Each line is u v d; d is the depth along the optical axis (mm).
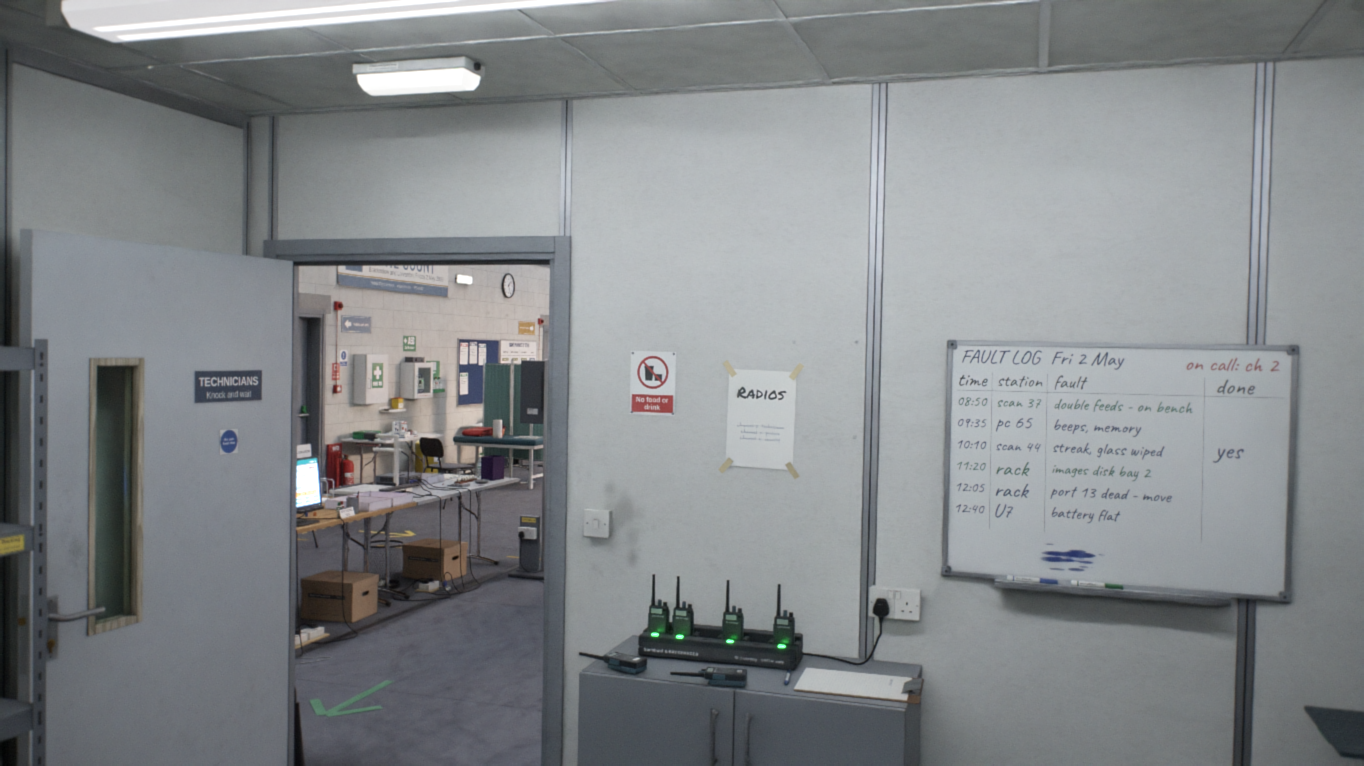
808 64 3073
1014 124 3140
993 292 3165
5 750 3039
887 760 2835
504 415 15120
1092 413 3075
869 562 3283
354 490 7949
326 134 3833
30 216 3073
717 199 3410
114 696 3198
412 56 3072
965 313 3190
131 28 2486
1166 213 3023
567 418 3562
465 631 7031
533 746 5019
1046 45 2828
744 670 3009
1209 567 2992
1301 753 2947
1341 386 2902
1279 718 2961
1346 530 2905
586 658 3571
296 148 3871
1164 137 3021
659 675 3078
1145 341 3045
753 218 3376
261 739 3781
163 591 3358
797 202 3334
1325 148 2904
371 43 2949
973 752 3206
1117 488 3059
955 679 3217
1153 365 3025
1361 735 2444
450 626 7149
